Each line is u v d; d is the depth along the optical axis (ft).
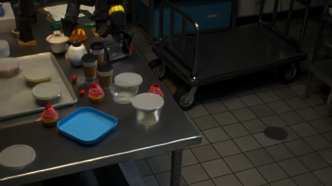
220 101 11.593
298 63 13.488
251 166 9.500
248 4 15.249
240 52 11.819
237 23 15.752
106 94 6.246
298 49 11.873
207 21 14.765
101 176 7.686
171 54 11.609
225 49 11.942
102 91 6.057
